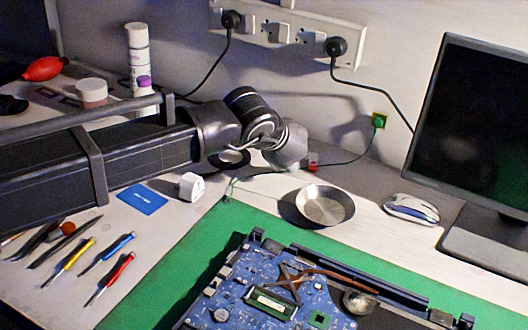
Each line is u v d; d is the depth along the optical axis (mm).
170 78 1152
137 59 1027
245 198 854
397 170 965
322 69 944
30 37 1335
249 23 924
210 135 611
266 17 906
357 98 939
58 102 1082
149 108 1011
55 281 663
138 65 1035
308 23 871
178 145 592
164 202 825
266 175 911
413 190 914
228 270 679
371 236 797
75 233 736
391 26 835
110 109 532
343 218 816
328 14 880
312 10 891
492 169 725
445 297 696
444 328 636
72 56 1287
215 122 616
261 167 936
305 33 885
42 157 503
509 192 728
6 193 471
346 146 1009
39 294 641
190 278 689
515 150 694
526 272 734
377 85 905
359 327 628
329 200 854
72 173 508
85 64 1259
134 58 1025
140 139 563
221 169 909
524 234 808
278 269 700
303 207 831
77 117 512
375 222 828
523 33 736
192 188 811
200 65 1087
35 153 508
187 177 819
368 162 981
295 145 769
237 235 771
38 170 484
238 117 651
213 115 619
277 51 972
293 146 768
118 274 676
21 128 481
